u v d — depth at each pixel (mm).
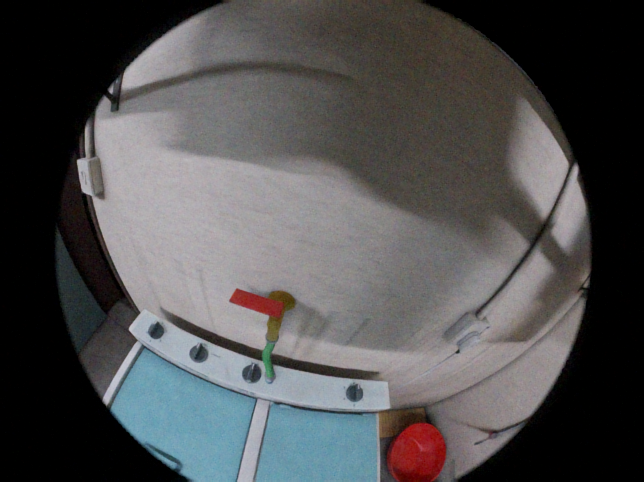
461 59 98
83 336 487
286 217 235
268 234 251
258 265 284
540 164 137
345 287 294
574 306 308
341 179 203
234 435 258
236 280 309
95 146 157
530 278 255
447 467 468
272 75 139
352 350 414
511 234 210
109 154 175
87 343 511
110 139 158
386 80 135
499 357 504
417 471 536
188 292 353
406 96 142
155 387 261
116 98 113
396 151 178
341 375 526
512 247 222
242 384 323
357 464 240
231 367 347
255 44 114
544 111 89
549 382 282
